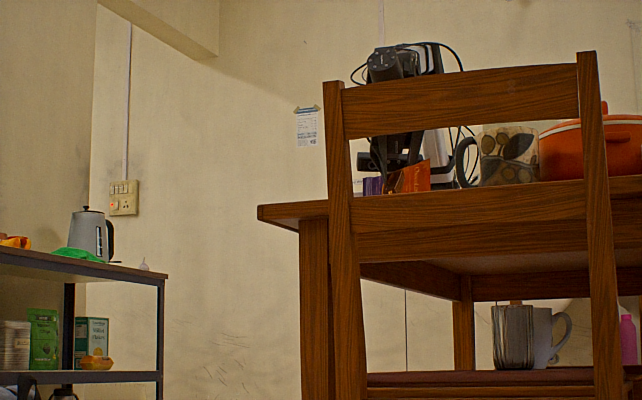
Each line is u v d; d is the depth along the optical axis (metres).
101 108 5.128
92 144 5.113
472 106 1.275
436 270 2.328
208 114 4.861
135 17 4.322
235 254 4.675
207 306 4.689
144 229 4.900
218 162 4.794
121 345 4.845
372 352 4.328
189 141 4.879
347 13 4.648
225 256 4.694
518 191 1.256
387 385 1.366
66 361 3.481
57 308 3.485
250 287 4.615
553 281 2.499
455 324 2.557
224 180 4.764
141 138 4.996
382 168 1.660
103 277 3.023
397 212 1.317
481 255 1.467
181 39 4.627
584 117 1.232
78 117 3.697
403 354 4.270
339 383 1.344
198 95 4.902
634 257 2.202
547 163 1.514
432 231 1.502
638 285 2.413
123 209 4.934
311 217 1.555
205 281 4.715
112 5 4.171
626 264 2.359
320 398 1.525
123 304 4.878
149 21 4.376
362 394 1.343
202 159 4.832
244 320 4.600
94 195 5.055
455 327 2.556
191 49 4.777
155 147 4.953
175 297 4.767
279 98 4.718
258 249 4.631
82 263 2.903
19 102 3.361
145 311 4.821
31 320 2.944
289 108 4.688
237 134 4.777
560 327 4.024
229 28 4.895
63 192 3.573
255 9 4.853
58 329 3.234
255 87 4.780
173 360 4.715
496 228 1.464
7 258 2.592
